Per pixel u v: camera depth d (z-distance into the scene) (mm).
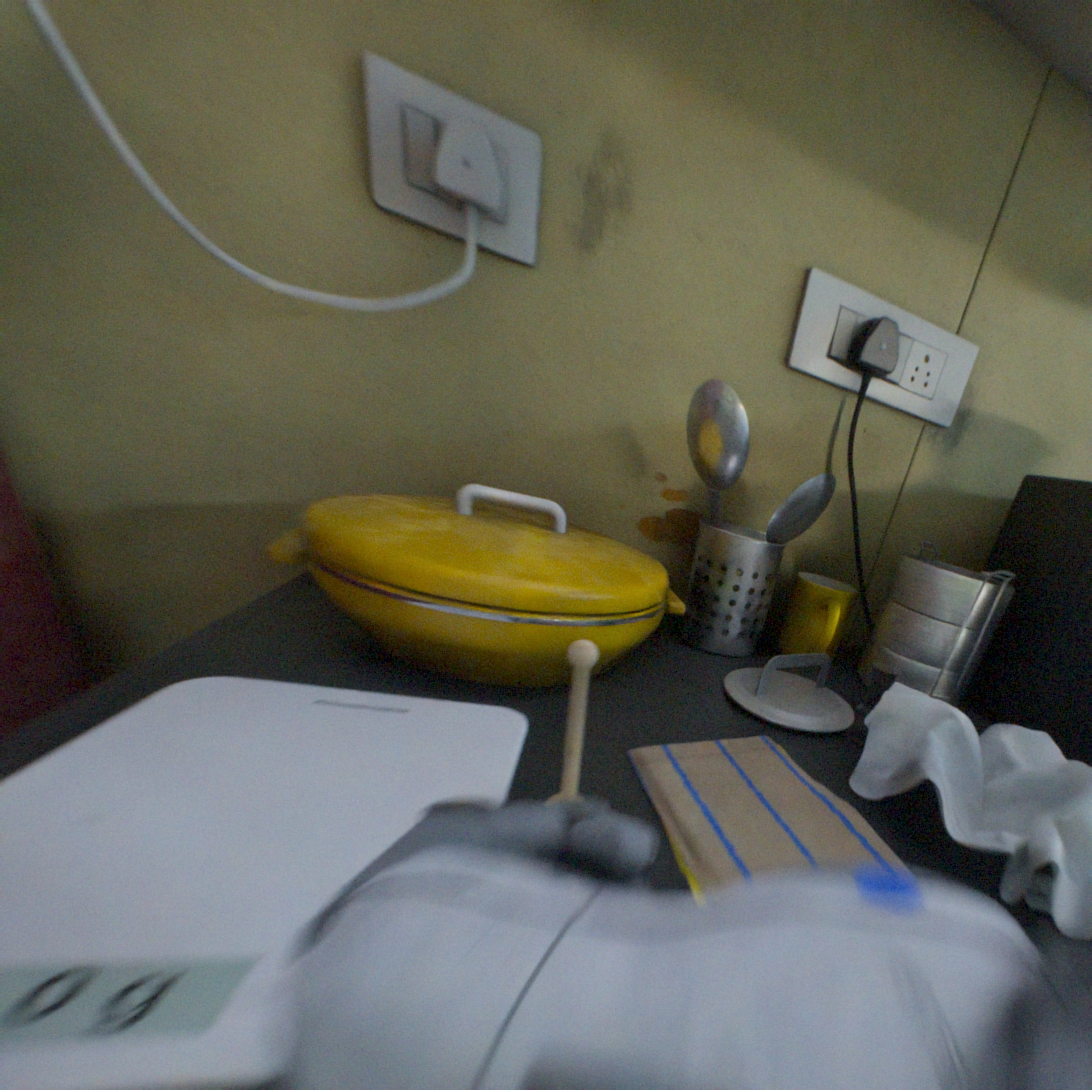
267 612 389
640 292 484
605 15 395
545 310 471
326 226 409
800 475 610
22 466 427
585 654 208
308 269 417
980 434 647
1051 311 597
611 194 445
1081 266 582
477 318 461
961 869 330
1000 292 572
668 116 431
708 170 455
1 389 403
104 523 459
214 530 483
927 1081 52
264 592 518
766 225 485
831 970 58
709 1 406
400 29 372
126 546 471
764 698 457
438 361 468
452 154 383
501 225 430
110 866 172
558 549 380
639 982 62
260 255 406
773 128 453
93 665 508
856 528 630
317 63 369
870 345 527
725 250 486
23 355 398
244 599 516
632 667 478
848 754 435
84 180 366
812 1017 56
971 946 59
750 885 71
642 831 127
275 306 422
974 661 561
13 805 182
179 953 154
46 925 151
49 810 183
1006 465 679
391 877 73
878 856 301
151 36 345
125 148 309
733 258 491
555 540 397
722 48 421
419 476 506
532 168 418
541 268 456
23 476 430
